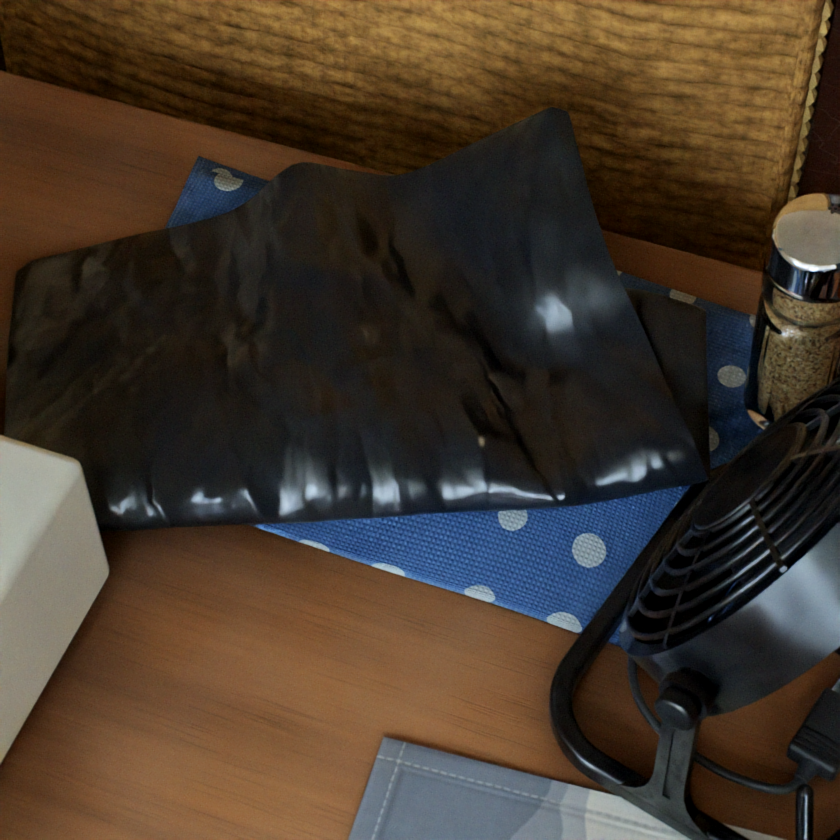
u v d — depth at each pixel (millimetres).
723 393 680
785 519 515
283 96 833
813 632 503
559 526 648
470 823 584
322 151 846
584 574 636
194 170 756
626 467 635
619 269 719
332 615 631
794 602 501
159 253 711
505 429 651
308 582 639
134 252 712
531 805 587
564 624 626
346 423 641
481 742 602
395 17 788
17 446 589
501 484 634
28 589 573
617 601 619
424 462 634
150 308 686
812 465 523
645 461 634
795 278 606
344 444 637
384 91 813
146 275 699
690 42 741
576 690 612
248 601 635
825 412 548
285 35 812
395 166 838
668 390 655
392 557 643
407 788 591
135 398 658
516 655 620
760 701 608
